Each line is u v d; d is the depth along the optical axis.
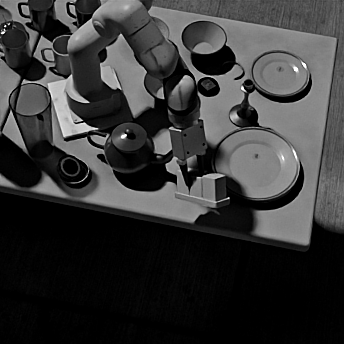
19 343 2.674
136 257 2.857
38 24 2.412
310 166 2.197
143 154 2.096
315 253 2.881
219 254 2.870
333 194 3.017
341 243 2.905
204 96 2.321
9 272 2.814
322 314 2.754
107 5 1.850
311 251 2.885
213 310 2.753
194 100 1.885
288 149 2.191
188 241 2.896
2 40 2.307
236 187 2.126
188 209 2.115
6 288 2.781
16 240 2.883
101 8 1.868
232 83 2.349
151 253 2.866
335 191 3.024
